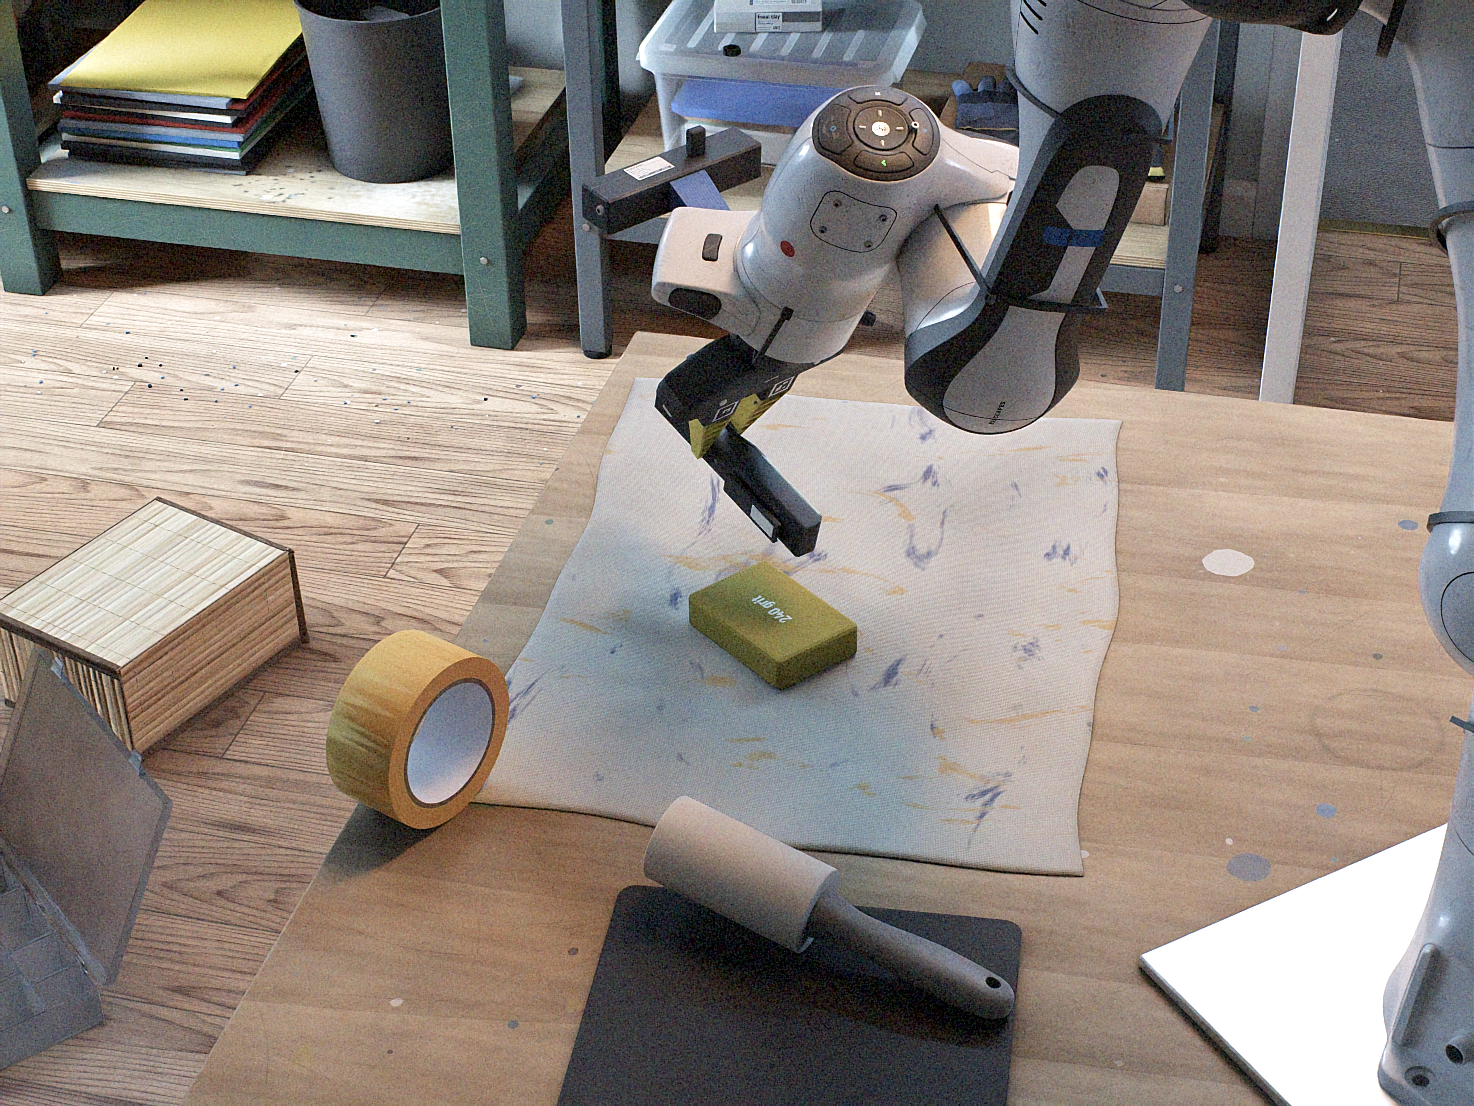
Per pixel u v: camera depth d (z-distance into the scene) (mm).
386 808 1466
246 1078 1338
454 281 3921
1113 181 1298
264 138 3843
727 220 1518
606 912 1442
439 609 3180
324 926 1437
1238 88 3878
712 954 1406
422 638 1490
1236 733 1570
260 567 3013
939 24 3945
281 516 3367
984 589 1704
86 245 4046
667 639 1662
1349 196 4114
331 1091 1329
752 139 1606
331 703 3021
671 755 1560
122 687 2853
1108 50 1258
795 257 1438
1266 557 1732
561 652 1651
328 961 1412
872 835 1492
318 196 3728
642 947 1411
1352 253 3946
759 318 1493
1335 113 4387
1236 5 1094
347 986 1395
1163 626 1666
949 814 1508
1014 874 1463
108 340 3781
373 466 3469
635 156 3690
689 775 1543
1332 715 1583
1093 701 1597
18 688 2993
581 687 1620
